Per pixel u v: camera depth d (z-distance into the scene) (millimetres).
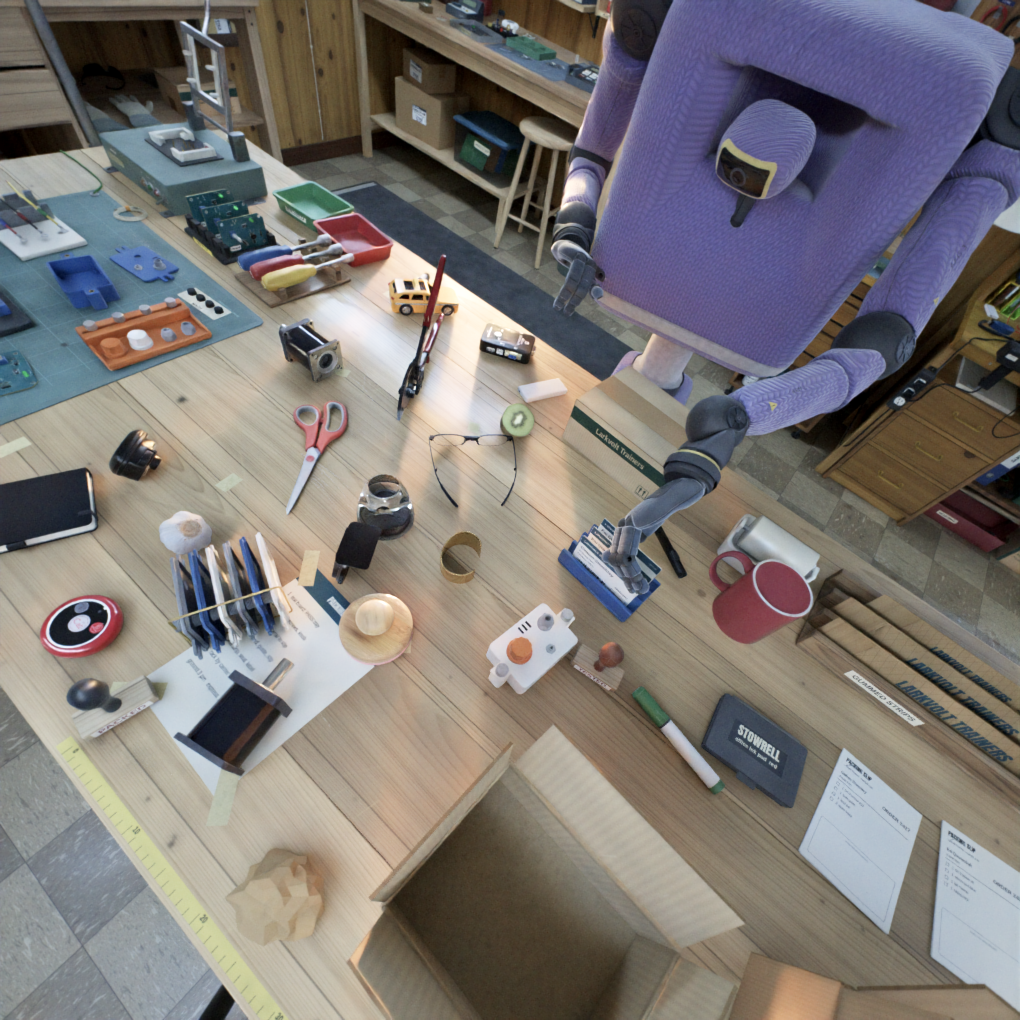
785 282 731
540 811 450
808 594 596
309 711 505
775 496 2143
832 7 539
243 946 400
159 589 543
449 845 462
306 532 617
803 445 2384
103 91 1949
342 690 522
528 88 2291
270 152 2189
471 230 2905
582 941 442
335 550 611
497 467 738
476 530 668
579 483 753
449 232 2835
